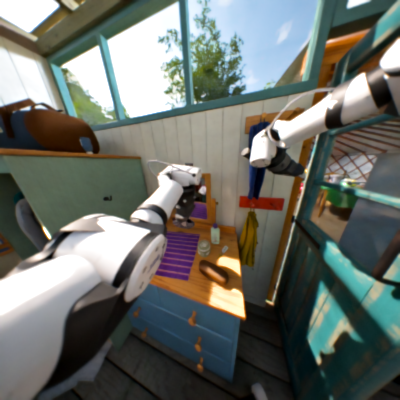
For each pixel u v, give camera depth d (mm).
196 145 649
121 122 752
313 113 202
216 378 595
